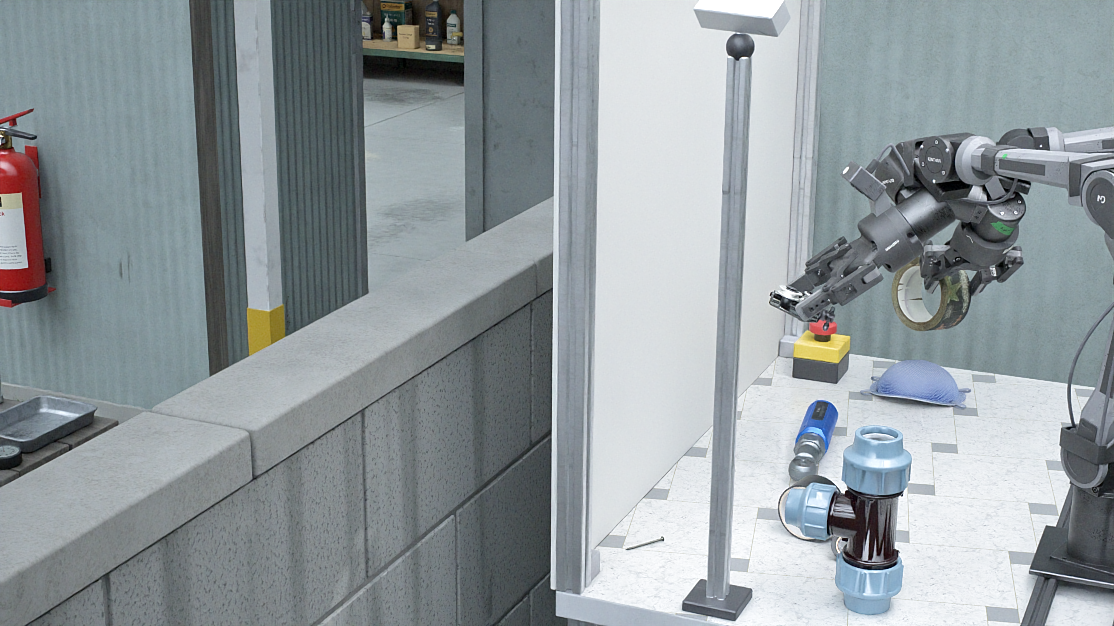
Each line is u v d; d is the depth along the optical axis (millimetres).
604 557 1917
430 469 1822
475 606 1978
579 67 1659
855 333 3141
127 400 4564
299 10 4610
